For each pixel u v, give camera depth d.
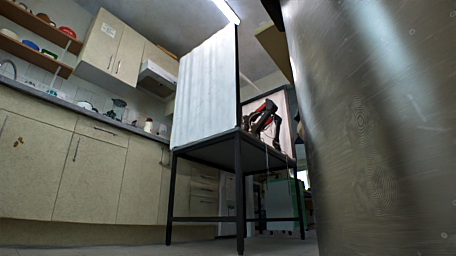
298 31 0.147
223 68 1.871
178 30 2.637
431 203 0.054
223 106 1.715
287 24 0.181
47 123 1.324
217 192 2.593
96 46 2.001
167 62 2.780
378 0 0.079
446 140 0.053
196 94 2.022
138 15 2.423
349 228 0.085
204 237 2.318
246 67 3.285
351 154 0.087
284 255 1.211
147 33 2.670
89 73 2.035
